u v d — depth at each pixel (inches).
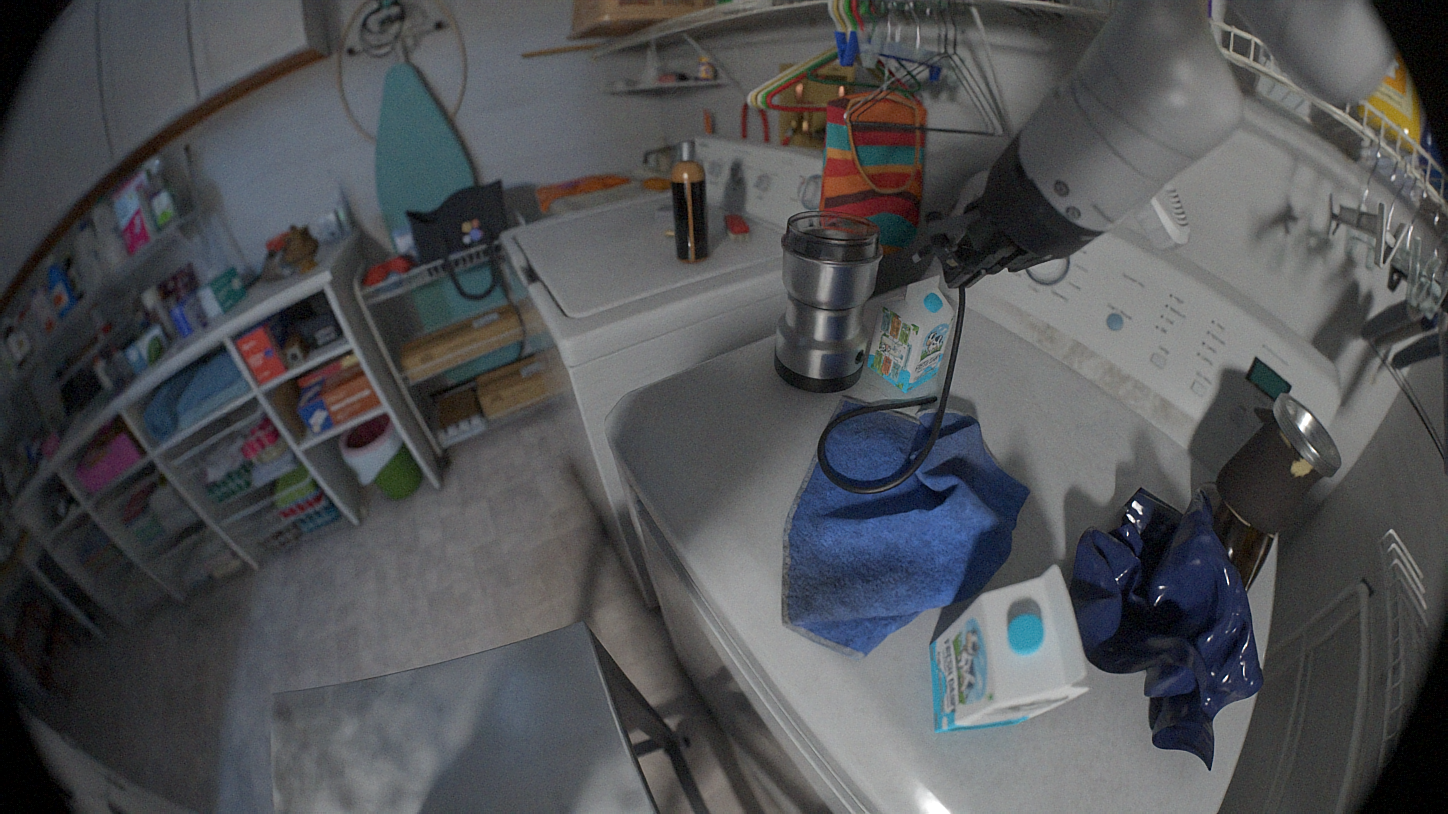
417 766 8.60
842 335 16.18
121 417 21.72
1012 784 6.40
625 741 10.28
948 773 7.05
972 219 9.25
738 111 51.42
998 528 10.10
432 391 72.14
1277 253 11.01
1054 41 18.57
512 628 43.63
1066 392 17.22
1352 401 7.17
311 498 47.23
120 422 21.78
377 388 46.23
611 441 17.74
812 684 9.70
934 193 33.97
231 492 38.66
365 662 37.49
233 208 35.55
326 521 50.69
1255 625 6.57
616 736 10.22
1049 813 5.50
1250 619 5.09
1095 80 4.20
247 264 40.96
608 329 24.19
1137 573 8.74
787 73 22.26
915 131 26.09
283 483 46.23
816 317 15.80
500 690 11.03
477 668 11.50
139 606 27.72
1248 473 8.02
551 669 11.74
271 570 44.58
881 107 23.23
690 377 18.86
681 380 18.72
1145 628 8.23
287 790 6.30
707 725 36.06
